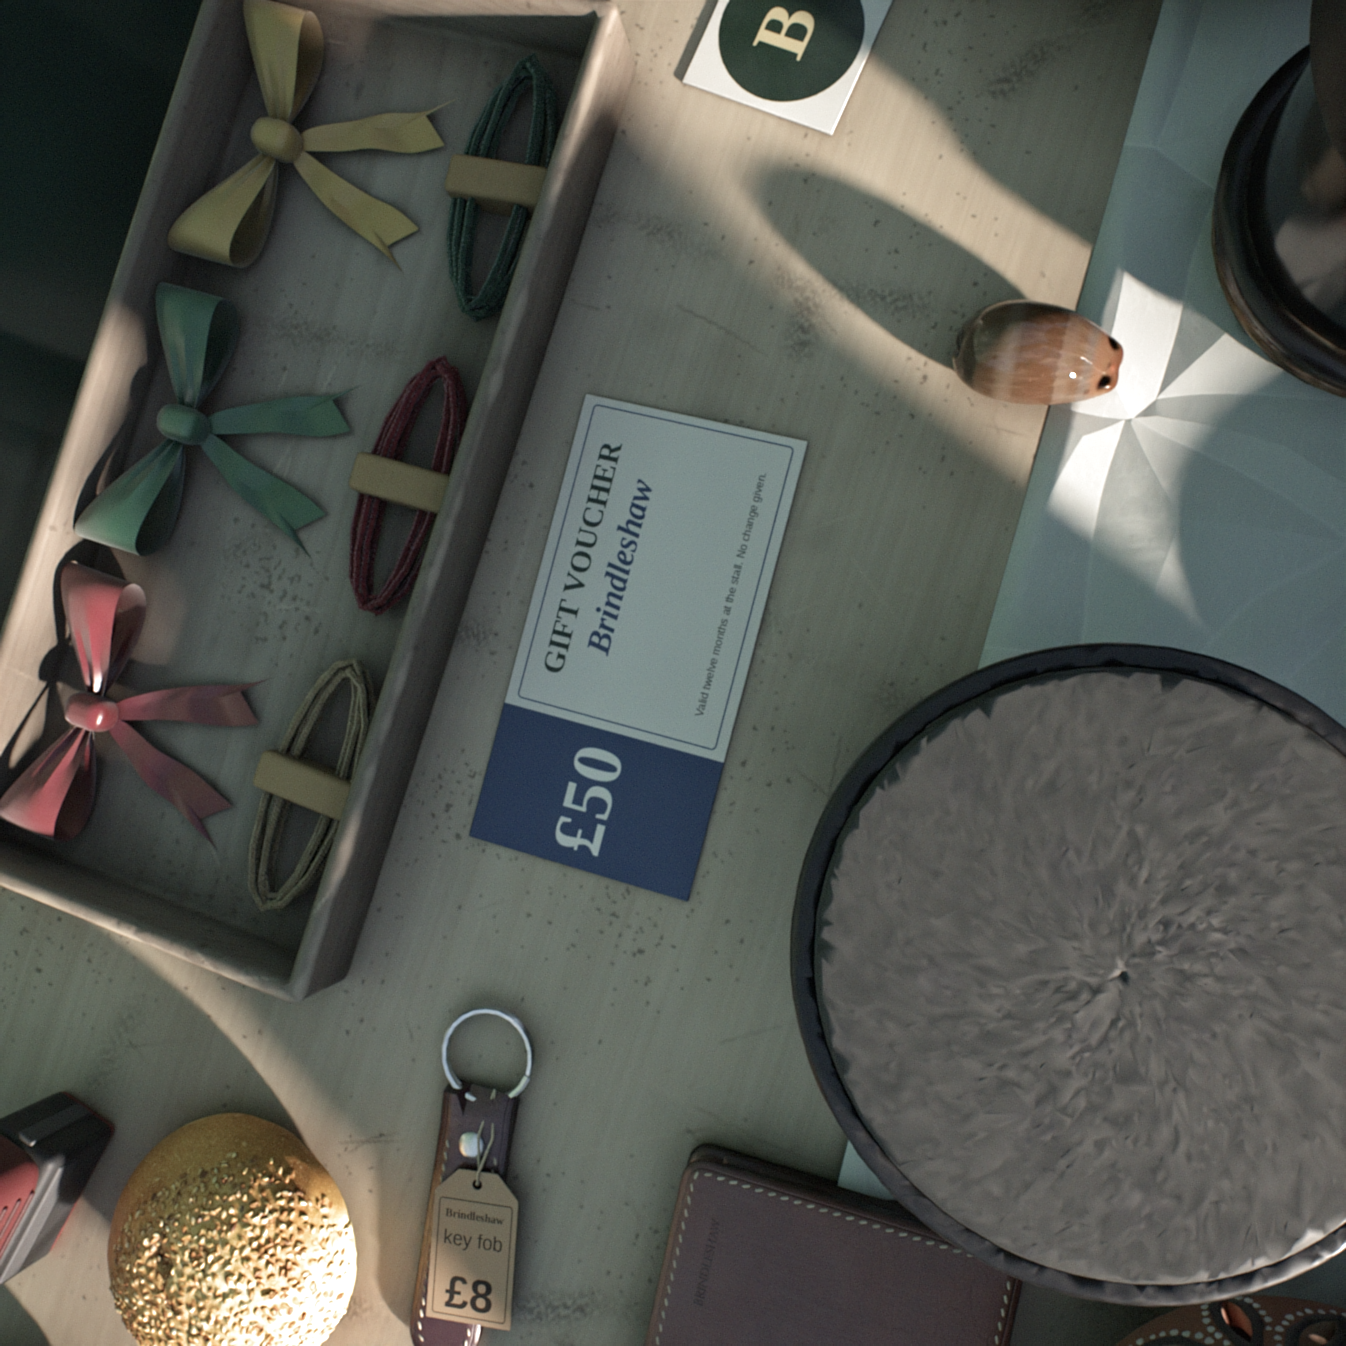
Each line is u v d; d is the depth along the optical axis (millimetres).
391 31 346
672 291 330
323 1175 321
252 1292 298
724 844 318
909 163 320
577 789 325
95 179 500
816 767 314
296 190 348
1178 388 303
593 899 323
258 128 334
